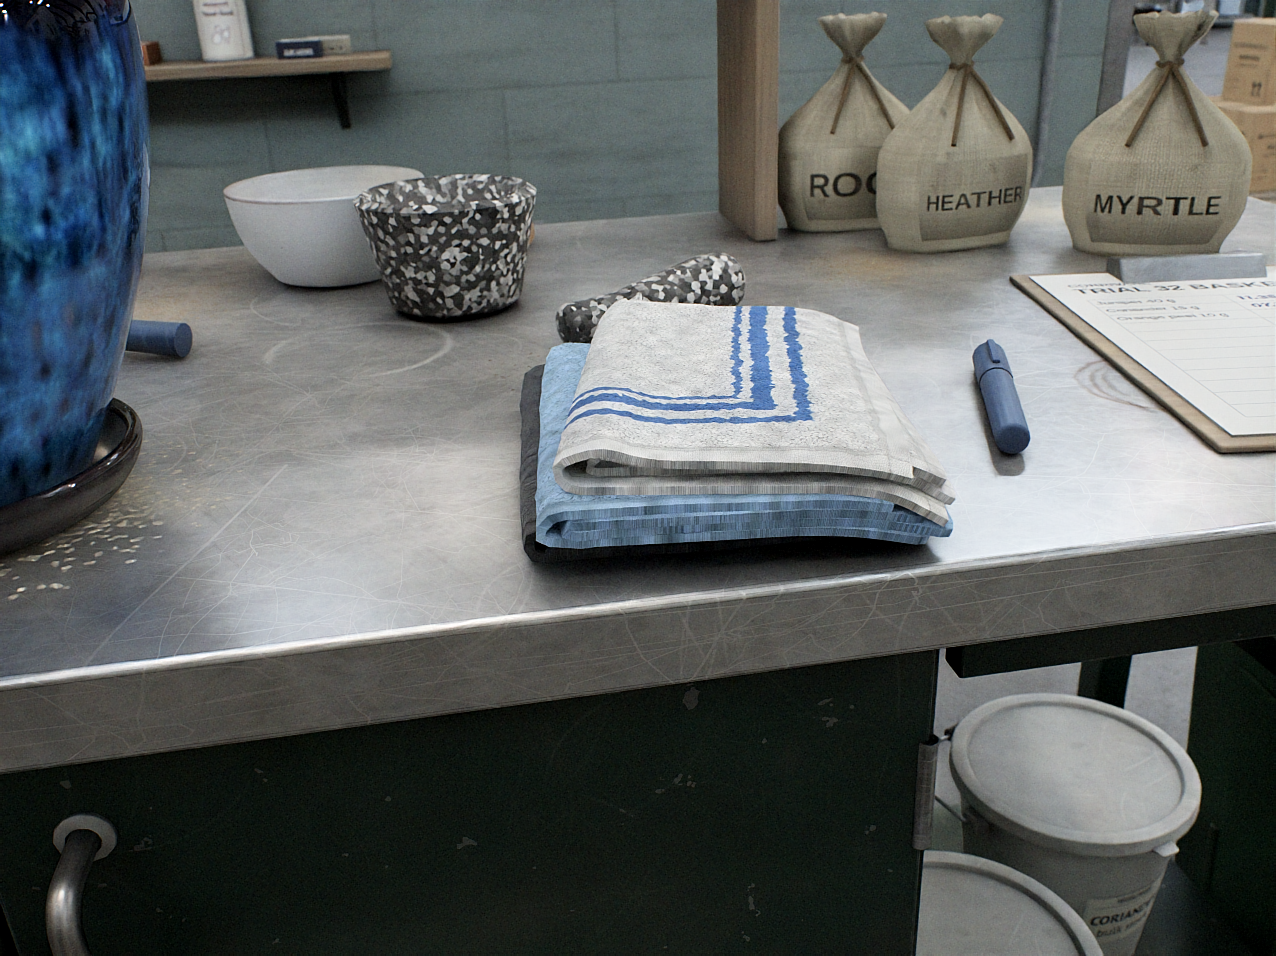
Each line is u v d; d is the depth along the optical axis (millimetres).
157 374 705
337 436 601
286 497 533
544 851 505
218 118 2157
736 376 522
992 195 898
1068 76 2410
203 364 720
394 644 423
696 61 2267
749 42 918
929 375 652
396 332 768
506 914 516
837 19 938
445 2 2146
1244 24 4865
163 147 2160
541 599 440
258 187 924
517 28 2186
